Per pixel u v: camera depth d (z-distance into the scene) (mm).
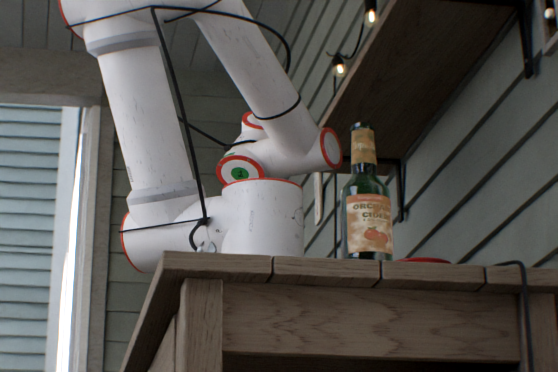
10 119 7575
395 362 1689
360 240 1546
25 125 7585
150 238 1881
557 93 1718
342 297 1543
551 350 1538
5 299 7126
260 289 1534
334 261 1517
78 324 4196
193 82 4396
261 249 1785
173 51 4285
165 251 1496
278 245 1791
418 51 2032
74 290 4393
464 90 2152
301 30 3674
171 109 1890
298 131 1987
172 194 1865
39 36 4185
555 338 1545
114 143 4270
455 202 2135
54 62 4260
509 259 1872
